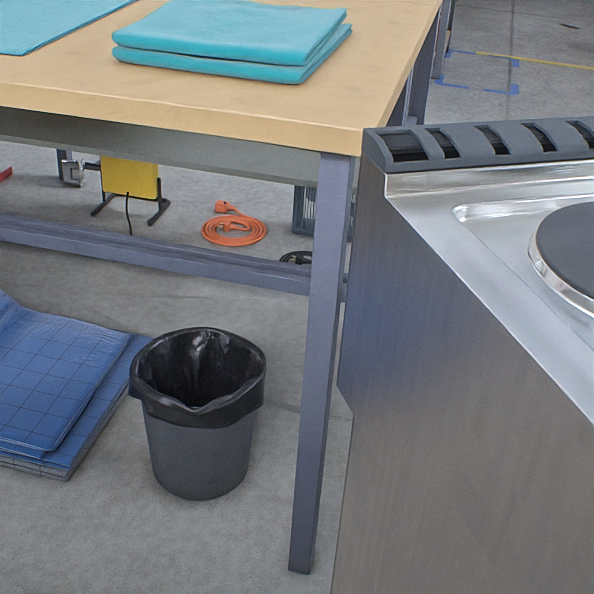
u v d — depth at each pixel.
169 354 1.553
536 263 0.672
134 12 1.339
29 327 1.881
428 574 0.747
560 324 0.572
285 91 1.015
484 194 0.758
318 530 1.503
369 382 0.836
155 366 1.538
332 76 1.082
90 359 1.783
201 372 1.597
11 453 1.570
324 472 1.635
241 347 1.545
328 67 1.118
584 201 0.776
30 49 1.114
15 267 2.251
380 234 0.760
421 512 0.746
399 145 0.789
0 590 1.342
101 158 2.496
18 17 1.258
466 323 0.619
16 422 1.592
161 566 1.410
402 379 0.752
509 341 0.561
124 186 2.529
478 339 0.604
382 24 1.362
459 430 0.652
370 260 0.792
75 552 1.423
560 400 0.510
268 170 1.889
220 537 1.475
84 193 2.683
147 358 1.510
